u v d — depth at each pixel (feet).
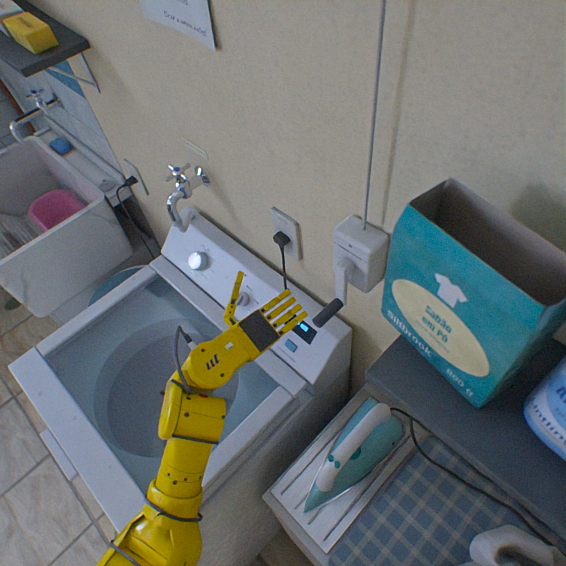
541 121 1.363
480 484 3.070
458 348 1.609
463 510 2.991
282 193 2.780
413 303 1.714
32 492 6.129
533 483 1.574
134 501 2.894
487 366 1.515
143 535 2.425
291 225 2.892
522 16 1.240
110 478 2.993
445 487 3.080
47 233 4.987
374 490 3.179
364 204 2.123
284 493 3.226
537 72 1.291
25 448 6.496
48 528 5.850
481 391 1.634
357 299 2.947
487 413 1.725
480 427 1.697
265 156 2.650
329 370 3.315
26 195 6.473
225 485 3.106
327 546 3.011
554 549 2.797
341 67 1.795
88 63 3.794
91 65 3.773
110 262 5.830
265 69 2.147
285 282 3.256
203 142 3.144
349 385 4.156
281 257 3.420
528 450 1.635
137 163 4.574
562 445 1.550
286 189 2.713
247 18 2.015
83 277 5.655
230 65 2.333
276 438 3.298
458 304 1.468
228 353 2.544
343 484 3.067
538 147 1.418
